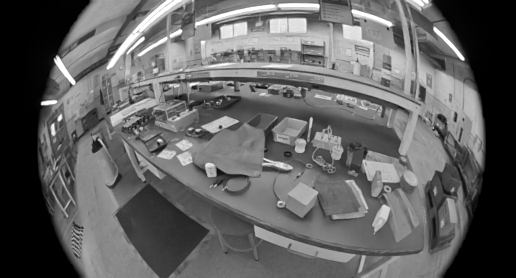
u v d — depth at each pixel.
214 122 1.081
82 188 1.126
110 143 2.427
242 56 6.484
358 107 1.390
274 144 0.835
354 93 0.891
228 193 0.563
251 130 0.854
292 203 0.470
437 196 0.778
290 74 0.841
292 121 0.960
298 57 5.482
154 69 1.491
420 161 1.674
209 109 1.325
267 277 0.818
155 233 1.029
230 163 0.691
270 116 1.008
